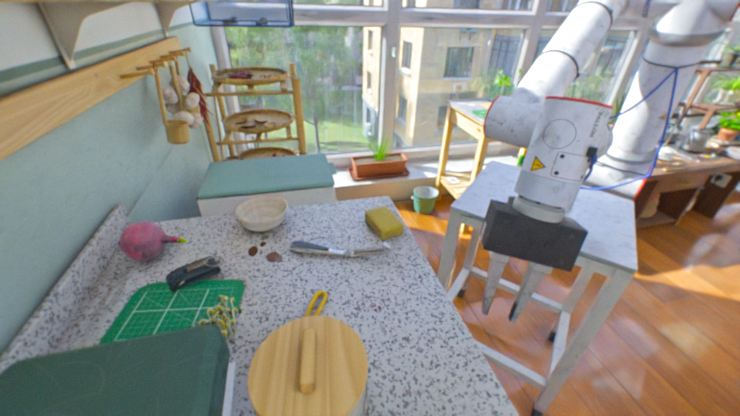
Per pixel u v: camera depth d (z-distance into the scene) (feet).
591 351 4.605
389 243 2.163
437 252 6.361
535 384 3.562
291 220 2.359
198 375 1.020
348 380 1.031
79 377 1.005
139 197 2.516
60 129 1.732
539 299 4.531
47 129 1.550
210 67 5.262
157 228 1.937
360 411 1.075
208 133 4.553
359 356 1.102
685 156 6.860
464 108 6.284
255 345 1.498
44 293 1.500
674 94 2.148
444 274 3.620
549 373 3.619
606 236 2.812
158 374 1.019
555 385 3.399
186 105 3.050
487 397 1.327
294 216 2.404
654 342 4.760
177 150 3.482
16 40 1.510
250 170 2.816
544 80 1.794
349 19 6.443
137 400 0.952
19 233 1.404
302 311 1.669
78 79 1.830
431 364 1.442
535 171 1.402
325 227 2.297
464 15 6.975
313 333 1.100
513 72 8.170
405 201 7.976
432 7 6.810
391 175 7.708
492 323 4.966
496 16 7.164
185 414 0.924
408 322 1.629
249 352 1.467
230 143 4.797
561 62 1.822
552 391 3.458
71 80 1.769
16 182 1.419
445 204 7.907
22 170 1.458
